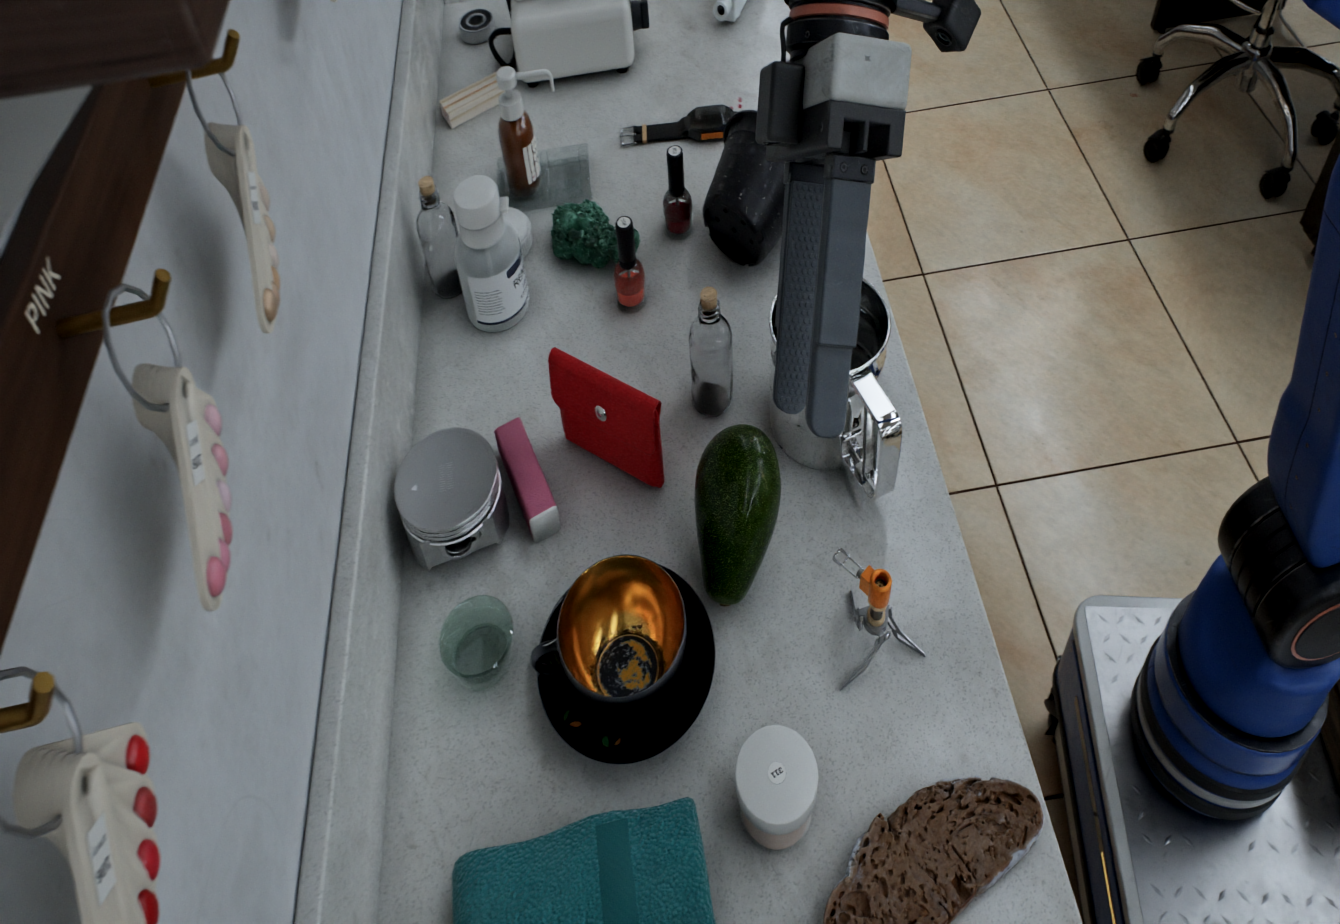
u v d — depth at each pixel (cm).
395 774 70.0
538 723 71.5
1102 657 142.6
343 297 76.4
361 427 74.6
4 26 15.0
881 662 72.3
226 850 47.8
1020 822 63.7
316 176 72.6
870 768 67.9
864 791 67.0
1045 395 207.4
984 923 61.8
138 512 42.8
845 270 54.9
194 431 39.1
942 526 78.5
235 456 53.4
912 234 238.2
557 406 88.5
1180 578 181.1
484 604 77.4
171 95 46.9
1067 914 61.8
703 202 102.9
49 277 35.5
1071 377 209.7
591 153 108.9
